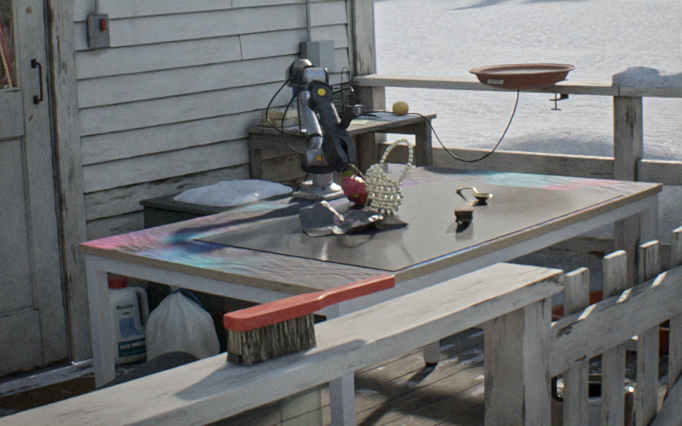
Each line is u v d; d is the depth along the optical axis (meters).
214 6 5.584
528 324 2.347
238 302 4.953
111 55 5.206
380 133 6.156
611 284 2.672
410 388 4.594
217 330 4.939
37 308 4.927
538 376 2.373
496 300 2.231
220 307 4.920
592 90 5.330
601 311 2.574
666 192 5.479
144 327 5.059
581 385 2.599
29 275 4.916
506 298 2.252
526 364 2.345
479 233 3.668
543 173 5.564
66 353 5.013
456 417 4.265
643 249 2.772
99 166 5.162
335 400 3.159
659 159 5.638
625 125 5.265
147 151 5.322
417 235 3.687
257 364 1.912
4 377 4.810
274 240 3.707
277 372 1.871
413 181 4.557
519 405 2.349
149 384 1.830
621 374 2.712
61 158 4.993
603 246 5.383
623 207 4.073
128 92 5.259
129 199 5.258
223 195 5.064
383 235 3.710
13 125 4.866
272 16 5.828
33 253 4.919
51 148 4.987
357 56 6.175
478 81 5.707
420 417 4.285
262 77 5.778
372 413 4.354
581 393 2.600
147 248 3.667
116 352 4.978
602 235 5.559
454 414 4.293
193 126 5.505
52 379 4.809
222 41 5.626
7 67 6.791
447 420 4.249
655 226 4.225
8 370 4.818
